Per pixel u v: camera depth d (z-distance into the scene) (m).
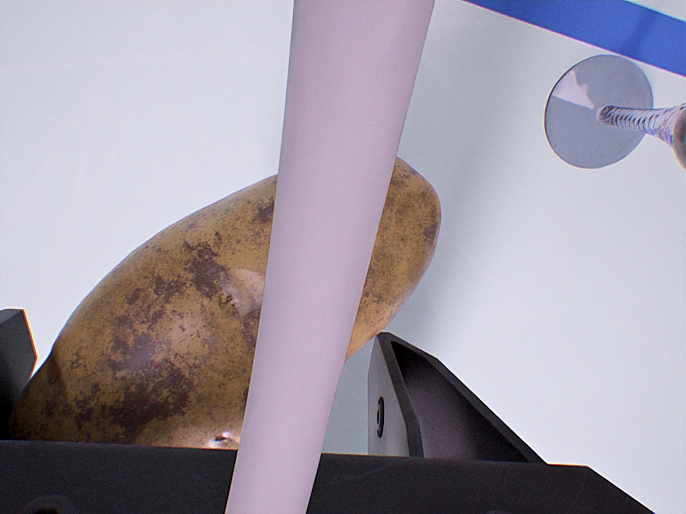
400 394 0.098
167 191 0.342
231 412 0.104
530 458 0.098
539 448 0.424
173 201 0.344
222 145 0.337
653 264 0.386
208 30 0.317
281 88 0.330
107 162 0.334
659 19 0.337
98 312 0.105
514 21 0.330
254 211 0.106
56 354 0.107
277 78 0.328
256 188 0.111
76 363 0.103
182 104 0.328
